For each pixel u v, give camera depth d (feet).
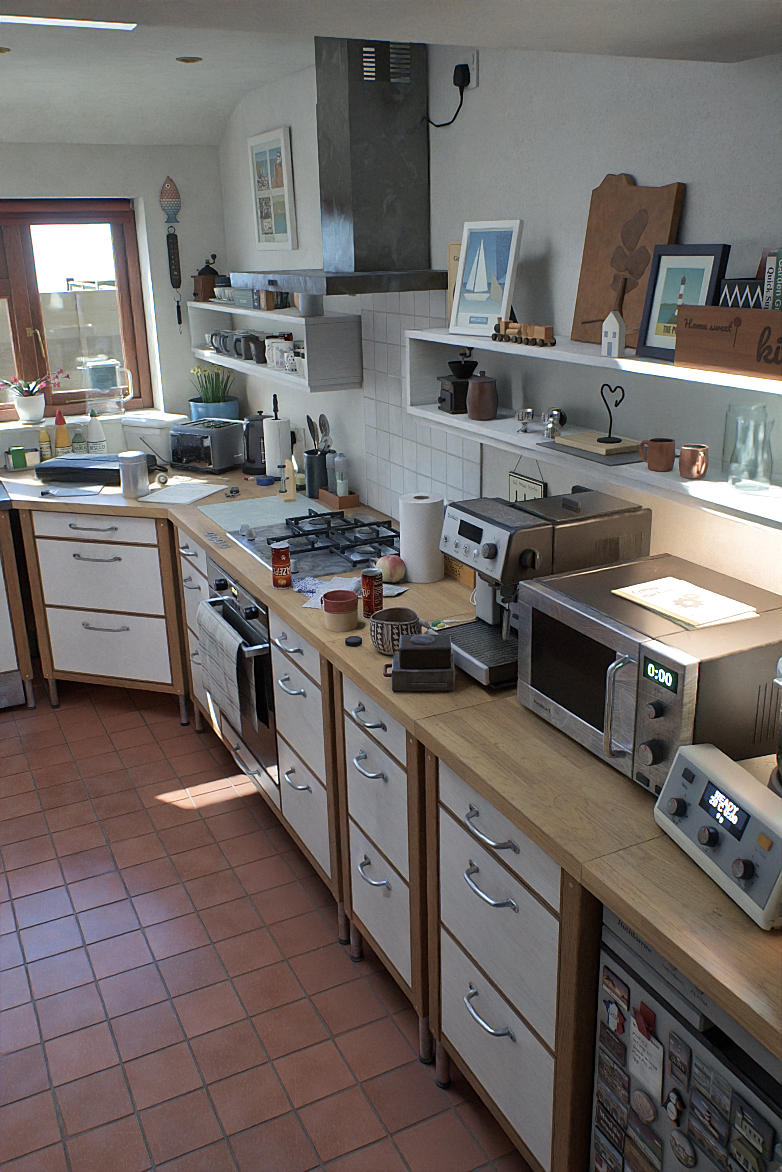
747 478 6.073
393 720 7.002
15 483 13.539
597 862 5.019
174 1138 7.030
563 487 8.292
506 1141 6.938
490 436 7.882
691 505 6.023
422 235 9.520
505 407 8.832
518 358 8.524
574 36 5.081
